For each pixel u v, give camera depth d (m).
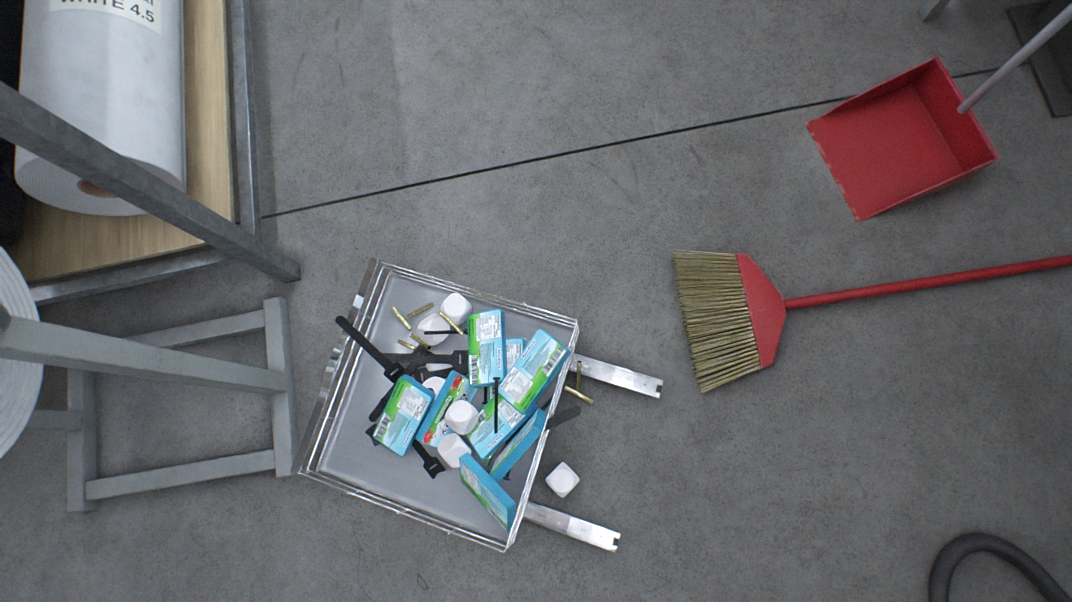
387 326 1.275
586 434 1.202
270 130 1.429
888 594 1.085
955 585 1.077
